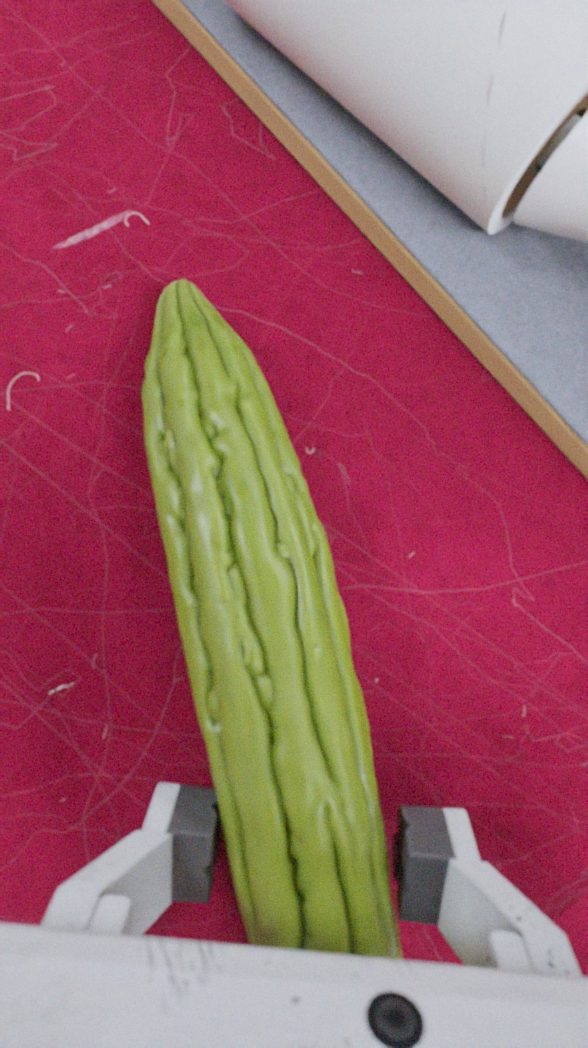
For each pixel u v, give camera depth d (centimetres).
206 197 19.3
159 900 13.8
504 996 9.9
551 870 16.4
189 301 16.6
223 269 18.9
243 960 10.2
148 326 18.5
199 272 18.9
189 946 10.4
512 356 17.2
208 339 15.7
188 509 14.2
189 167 19.4
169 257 18.9
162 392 15.6
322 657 13.7
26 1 20.2
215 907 16.1
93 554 17.4
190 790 14.9
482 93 13.9
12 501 17.6
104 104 19.7
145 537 17.6
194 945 10.4
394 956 13.5
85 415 18.1
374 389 18.4
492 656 17.3
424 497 17.9
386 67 14.8
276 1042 9.0
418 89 14.6
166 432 15.1
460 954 13.5
